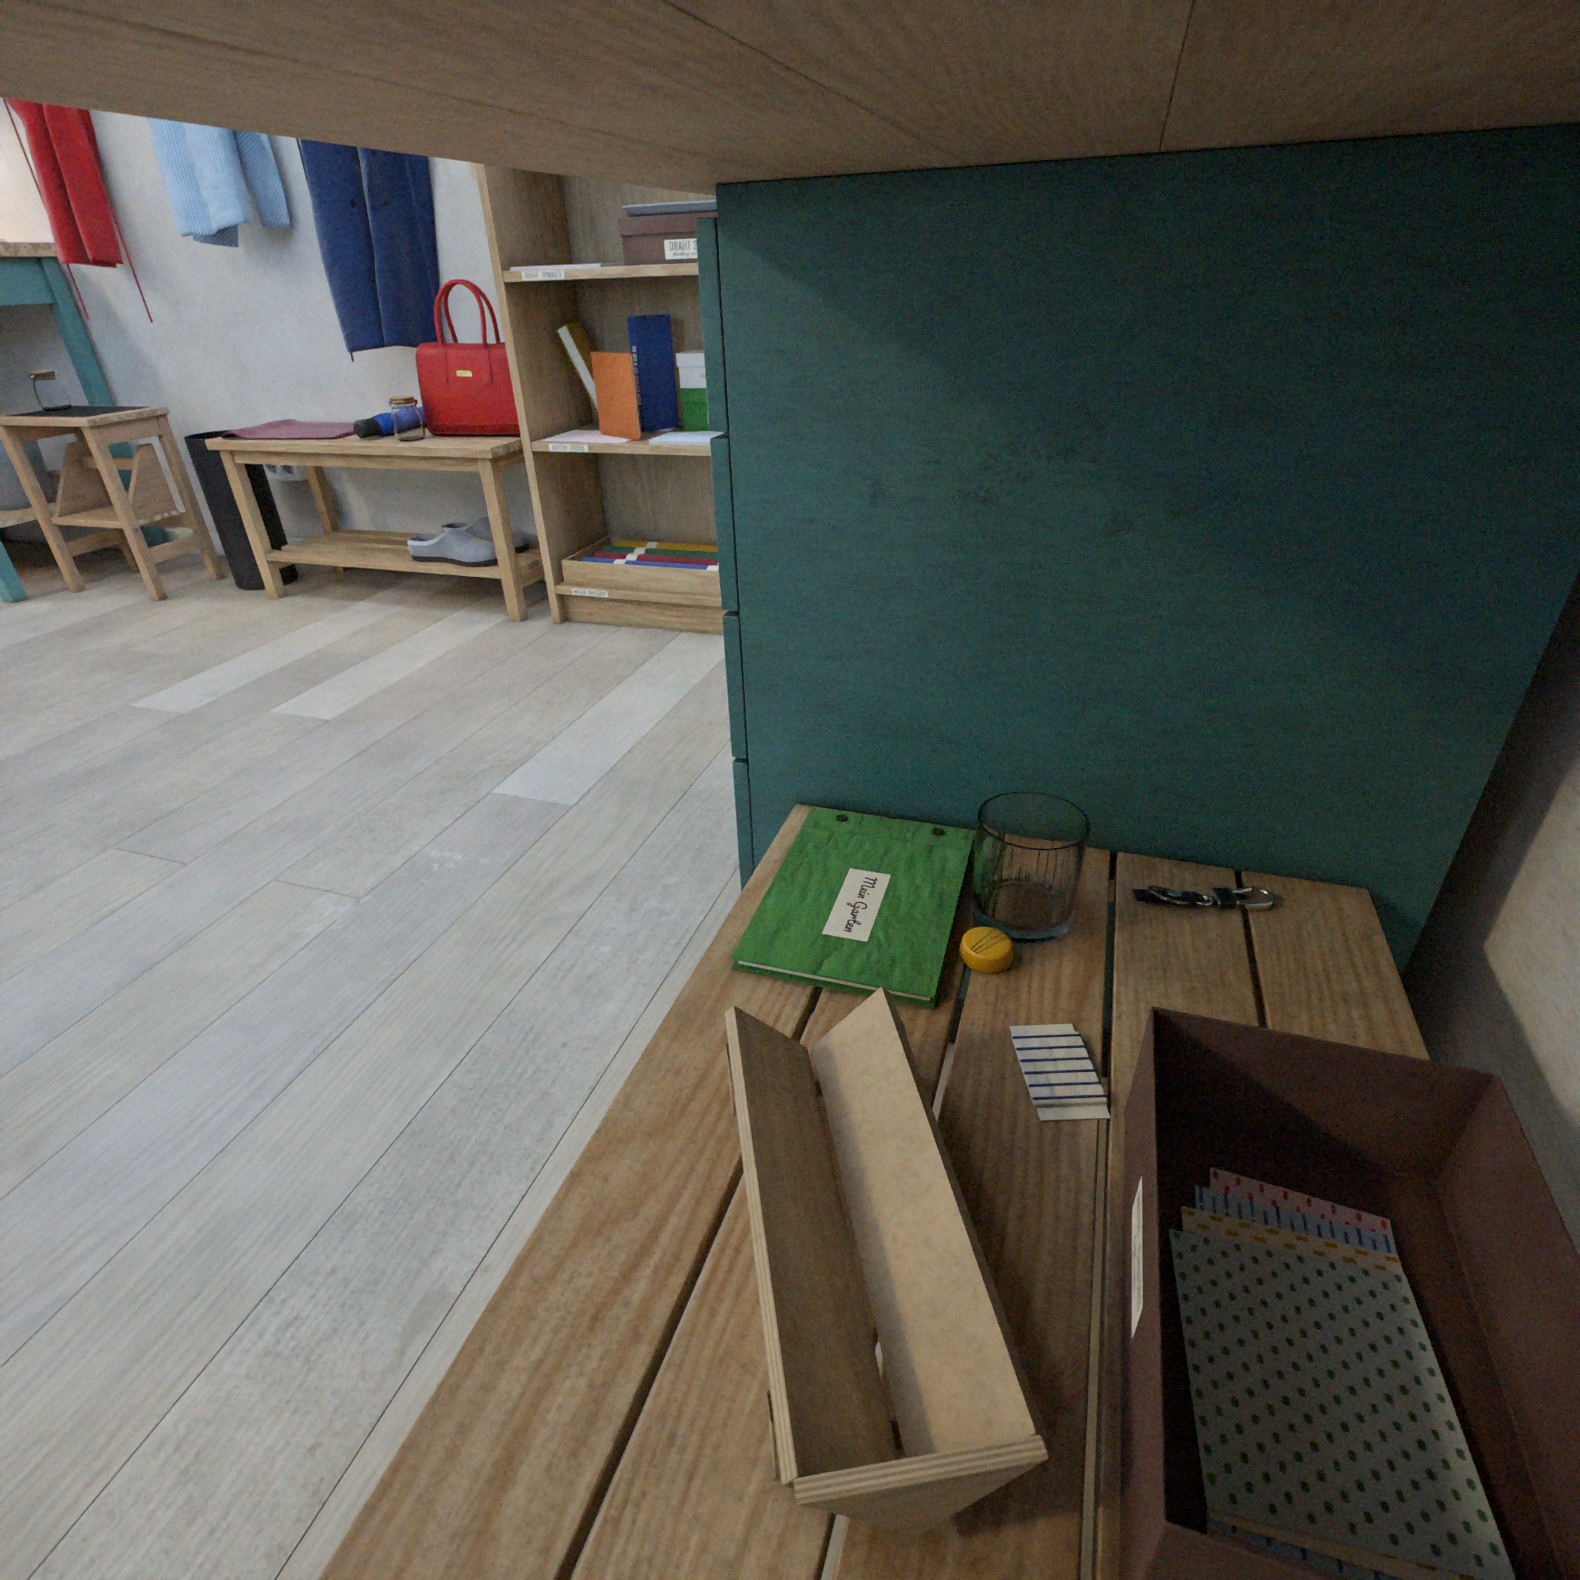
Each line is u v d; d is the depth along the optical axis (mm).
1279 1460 388
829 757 855
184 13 201
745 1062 526
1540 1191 408
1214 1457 390
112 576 2785
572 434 2099
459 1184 869
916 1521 358
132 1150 917
